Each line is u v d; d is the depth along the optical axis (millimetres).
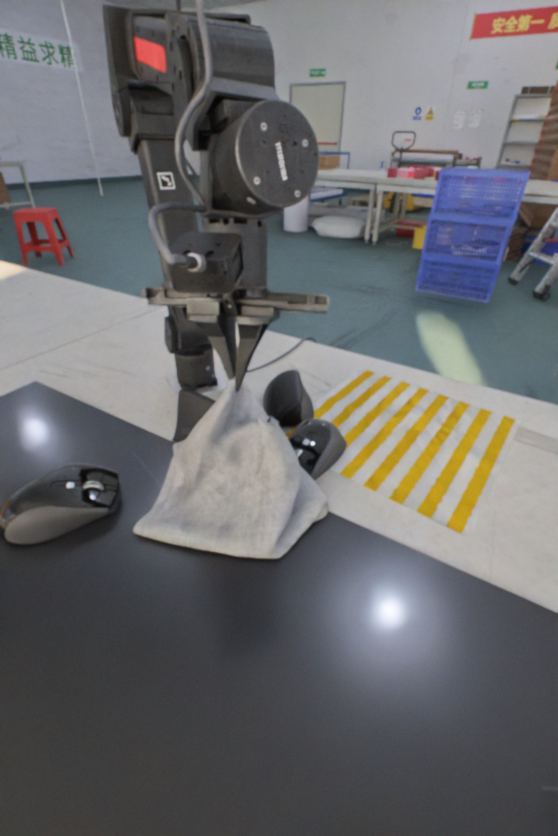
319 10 8859
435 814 241
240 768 257
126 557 383
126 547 393
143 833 232
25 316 892
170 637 323
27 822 234
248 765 258
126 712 280
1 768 254
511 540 413
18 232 3743
